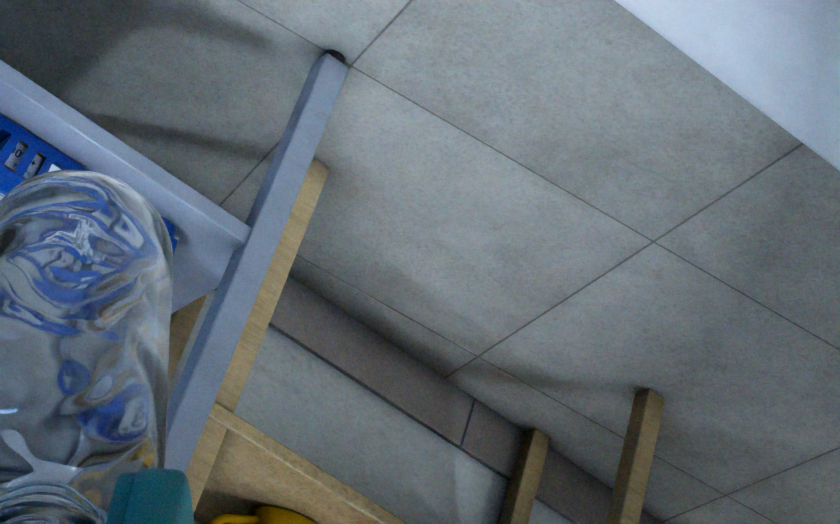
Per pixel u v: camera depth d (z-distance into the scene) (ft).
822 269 6.395
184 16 6.660
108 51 7.033
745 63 2.120
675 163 6.240
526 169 6.599
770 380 7.088
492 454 8.017
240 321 5.693
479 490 7.933
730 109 5.908
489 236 7.038
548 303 7.259
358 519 6.478
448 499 7.819
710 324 6.938
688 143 6.128
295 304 7.814
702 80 5.849
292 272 7.844
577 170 6.486
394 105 6.598
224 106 7.027
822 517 7.787
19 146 5.822
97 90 7.285
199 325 7.543
